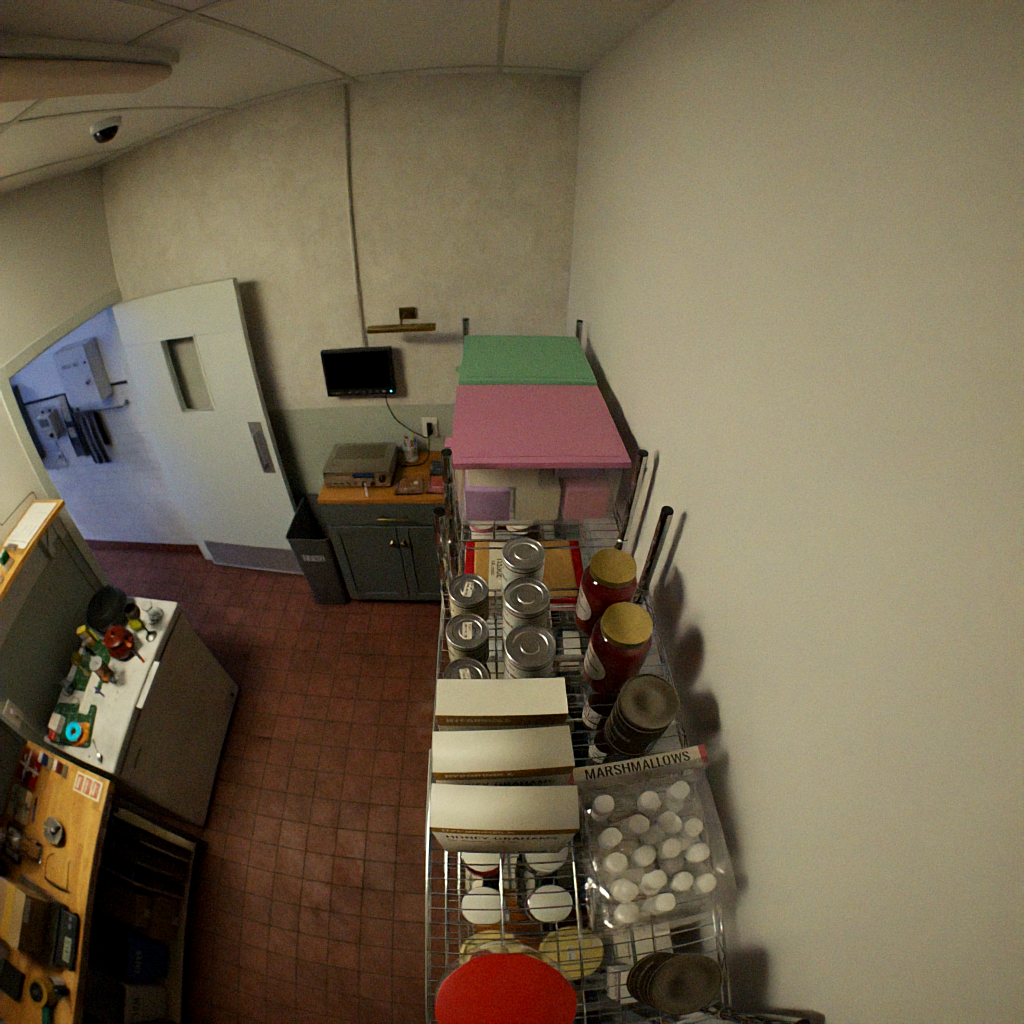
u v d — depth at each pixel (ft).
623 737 2.197
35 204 3.343
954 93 0.444
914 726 0.913
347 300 6.913
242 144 5.006
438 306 7.082
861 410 1.264
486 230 6.323
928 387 0.944
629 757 2.303
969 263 0.678
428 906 1.672
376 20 2.340
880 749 1.037
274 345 7.298
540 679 1.978
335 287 6.753
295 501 9.544
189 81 2.556
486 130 5.320
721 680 2.261
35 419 7.543
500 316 7.232
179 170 5.034
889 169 0.857
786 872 1.324
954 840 0.585
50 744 3.786
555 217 6.210
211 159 5.052
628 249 3.774
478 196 5.977
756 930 1.352
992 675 0.659
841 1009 0.583
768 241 1.682
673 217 2.699
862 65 0.725
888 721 1.034
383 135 5.265
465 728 1.926
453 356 7.656
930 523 0.965
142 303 6.078
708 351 2.440
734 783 1.953
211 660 6.923
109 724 4.335
